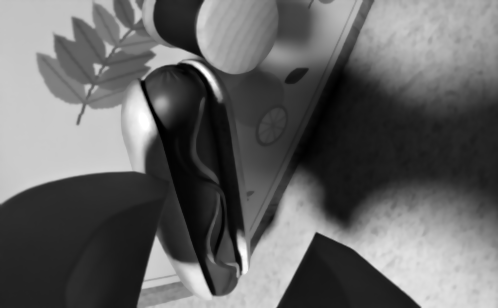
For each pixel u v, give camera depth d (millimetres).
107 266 55
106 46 100
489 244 141
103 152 118
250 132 173
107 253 53
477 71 154
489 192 145
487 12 150
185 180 115
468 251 148
